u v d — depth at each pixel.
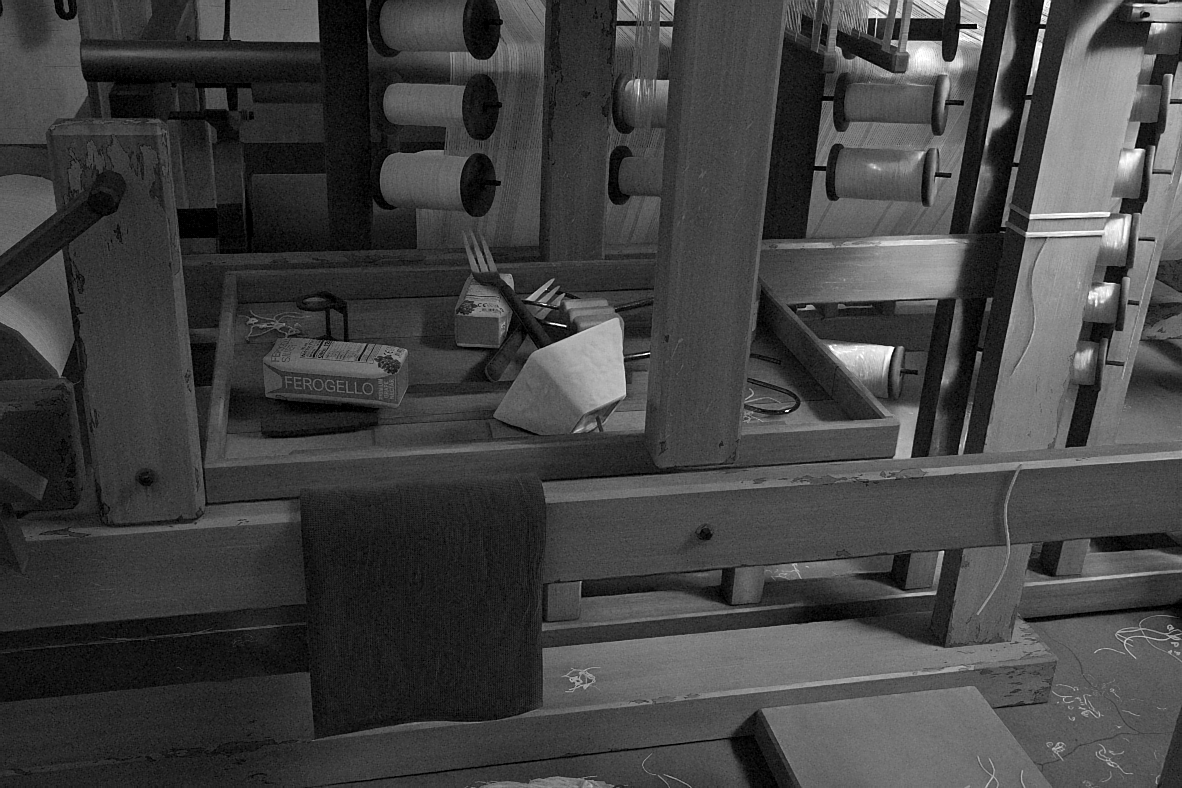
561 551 0.848
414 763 1.411
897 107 1.314
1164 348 2.680
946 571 1.549
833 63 0.819
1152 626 1.752
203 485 0.789
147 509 0.770
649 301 1.217
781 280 1.345
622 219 1.699
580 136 1.189
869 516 0.892
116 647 1.605
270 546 0.799
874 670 1.518
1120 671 1.656
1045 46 1.289
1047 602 1.726
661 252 0.825
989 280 1.401
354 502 0.800
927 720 1.478
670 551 0.868
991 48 1.394
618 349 0.949
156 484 0.764
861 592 1.668
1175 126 1.467
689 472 0.923
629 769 1.445
